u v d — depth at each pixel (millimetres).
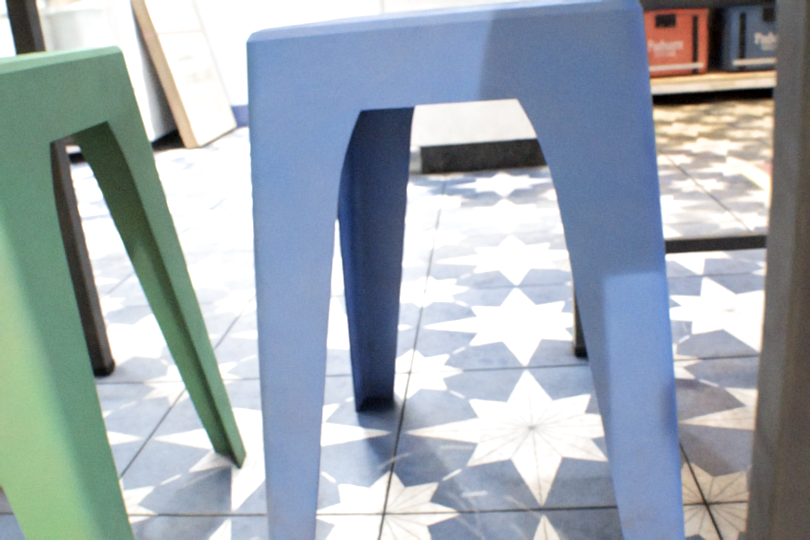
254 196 572
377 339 935
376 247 886
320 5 3303
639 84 498
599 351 547
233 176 2421
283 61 540
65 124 569
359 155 844
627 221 521
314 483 621
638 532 576
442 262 1444
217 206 2049
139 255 783
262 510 766
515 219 1671
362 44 526
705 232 1468
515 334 1111
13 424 502
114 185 754
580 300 540
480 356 1054
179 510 776
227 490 804
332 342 1143
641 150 508
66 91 578
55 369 507
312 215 564
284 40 536
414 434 879
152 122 3019
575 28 497
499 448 835
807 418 268
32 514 518
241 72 3426
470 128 2107
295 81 542
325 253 570
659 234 522
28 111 520
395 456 841
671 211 1621
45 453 506
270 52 540
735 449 787
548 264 1379
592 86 503
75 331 540
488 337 1110
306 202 563
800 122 238
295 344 593
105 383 1078
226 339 1189
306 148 553
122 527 560
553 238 1520
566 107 510
